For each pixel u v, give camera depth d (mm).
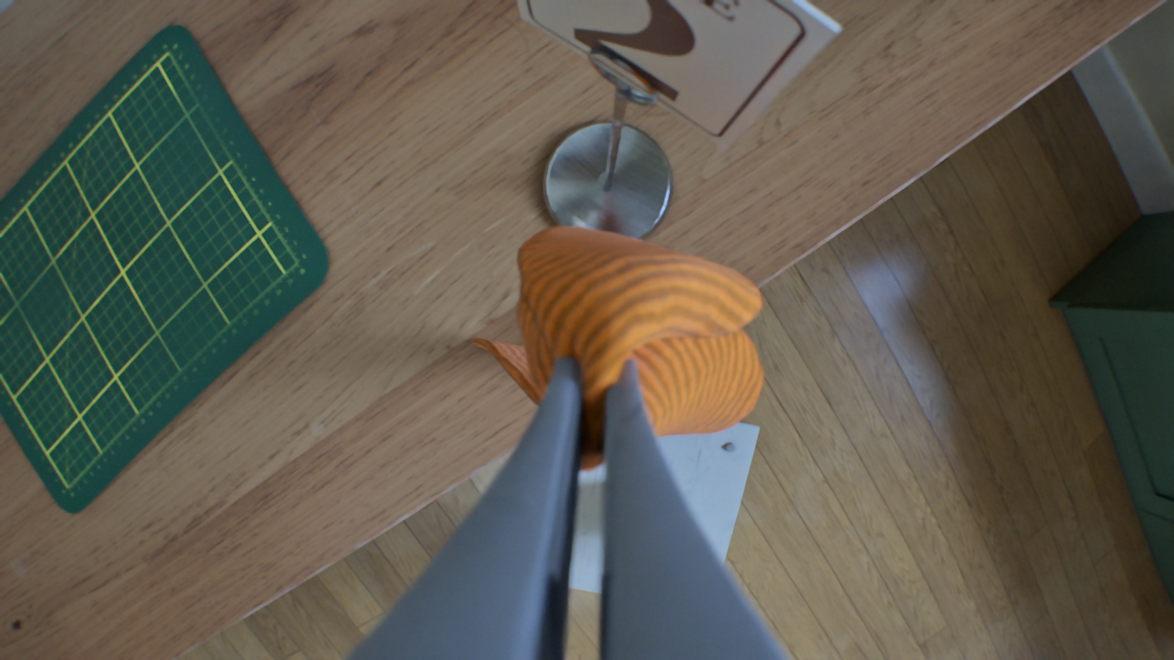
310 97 344
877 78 344
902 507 1223
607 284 111
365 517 361
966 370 1203
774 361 1200
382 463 359
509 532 68
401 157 347
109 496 361
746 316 140
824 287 1190
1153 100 1011
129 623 368
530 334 132
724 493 1205
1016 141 1168
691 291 120
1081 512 1229
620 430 88
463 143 346
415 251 350
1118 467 1222
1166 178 1067
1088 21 339
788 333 1196
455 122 345
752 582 1232
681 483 1204
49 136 343
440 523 1221
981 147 1170
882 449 1213
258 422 357
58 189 342
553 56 343
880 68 343
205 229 345
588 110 345
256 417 357
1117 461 1220
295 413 357
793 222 350
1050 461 1218
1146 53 969
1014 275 1189
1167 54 935
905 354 1200
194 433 358
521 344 354
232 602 366
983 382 1205
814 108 345
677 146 347
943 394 1206
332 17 340
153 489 360
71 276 347
